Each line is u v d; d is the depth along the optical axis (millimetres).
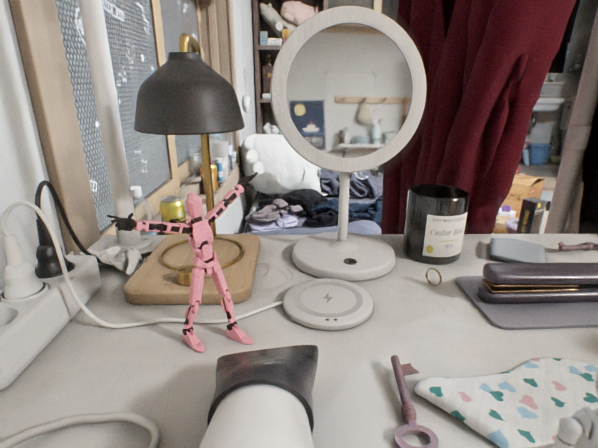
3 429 265
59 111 512
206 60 1992
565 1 432
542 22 436
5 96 437
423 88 458
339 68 446
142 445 254
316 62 443
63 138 521
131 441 257
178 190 1421
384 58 448
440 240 493
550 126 5105
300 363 256
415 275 479
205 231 318
